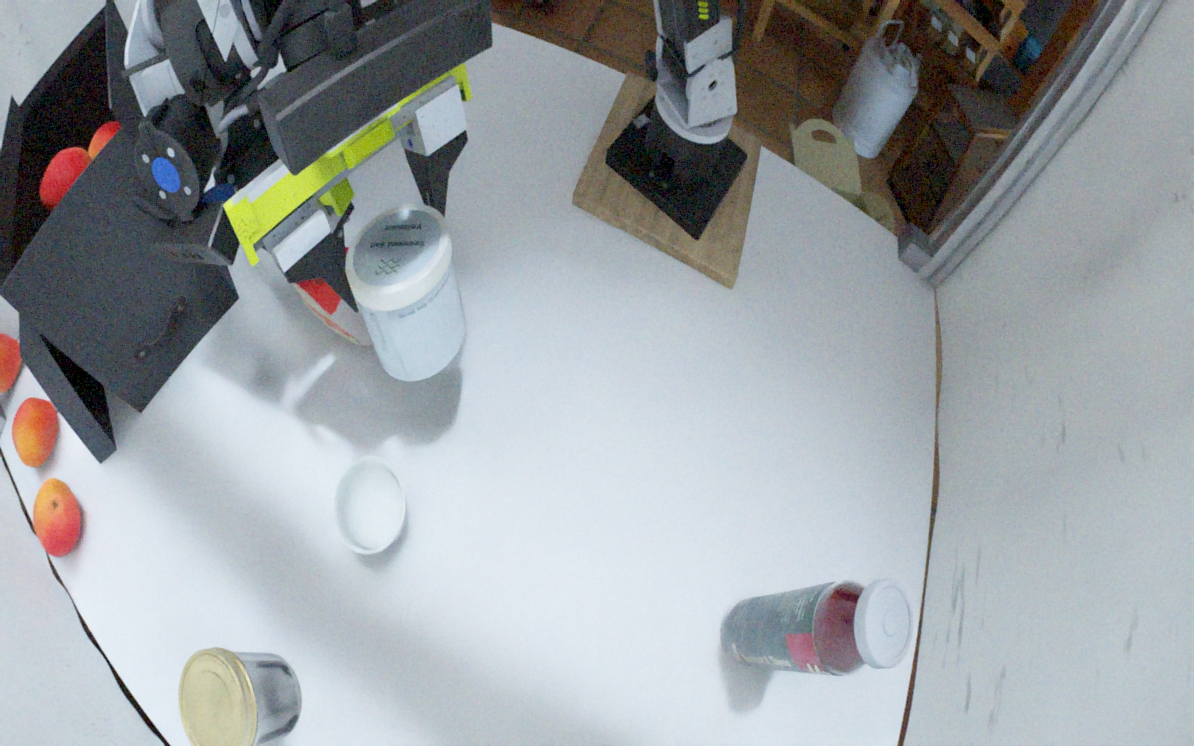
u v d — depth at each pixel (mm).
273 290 486
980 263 476
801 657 272
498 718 375
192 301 420
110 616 341
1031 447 331
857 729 384
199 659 263
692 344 506
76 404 324
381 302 294
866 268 570
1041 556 277
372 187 540
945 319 545
